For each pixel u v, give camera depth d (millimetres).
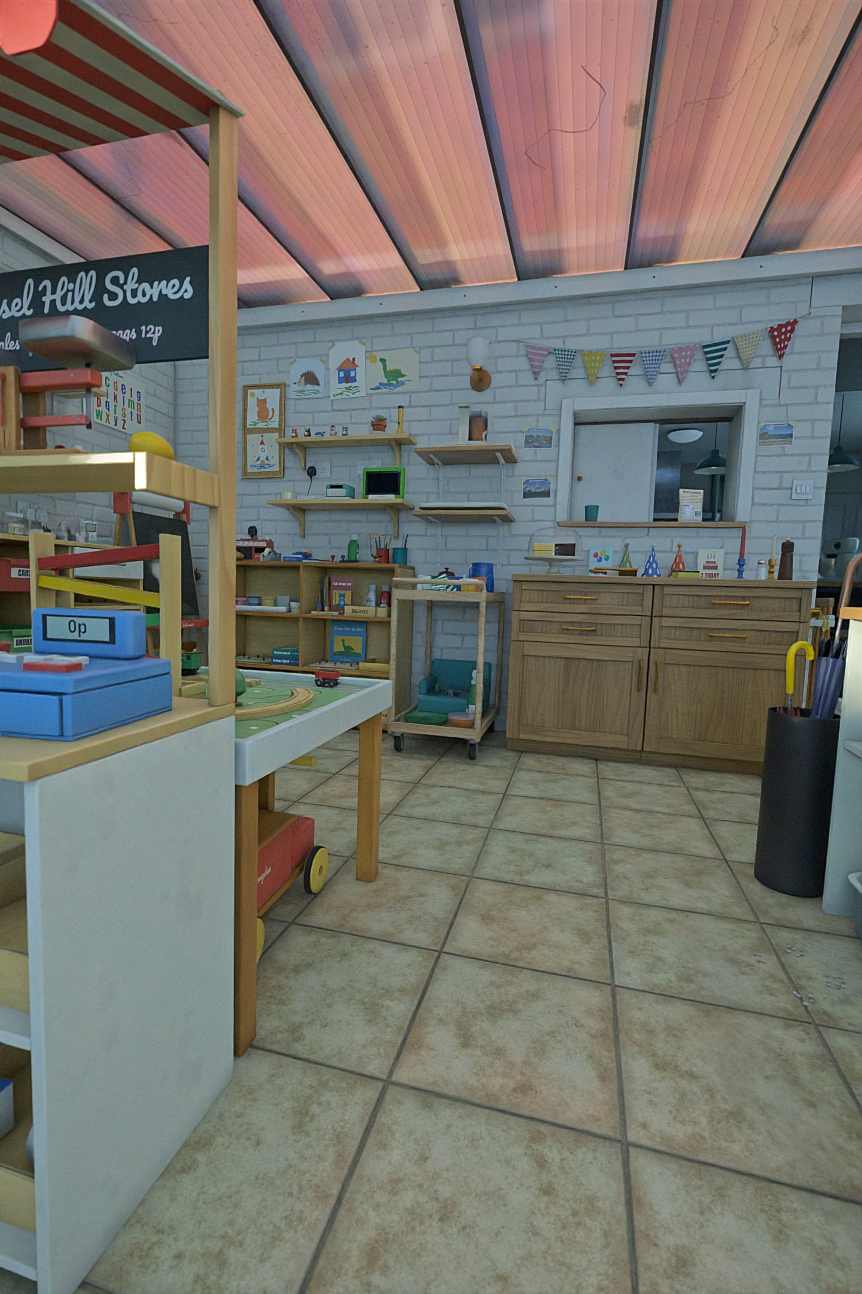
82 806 575
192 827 743
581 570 2989
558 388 2949
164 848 694
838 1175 751
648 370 2822
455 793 2141
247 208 2388
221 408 753
